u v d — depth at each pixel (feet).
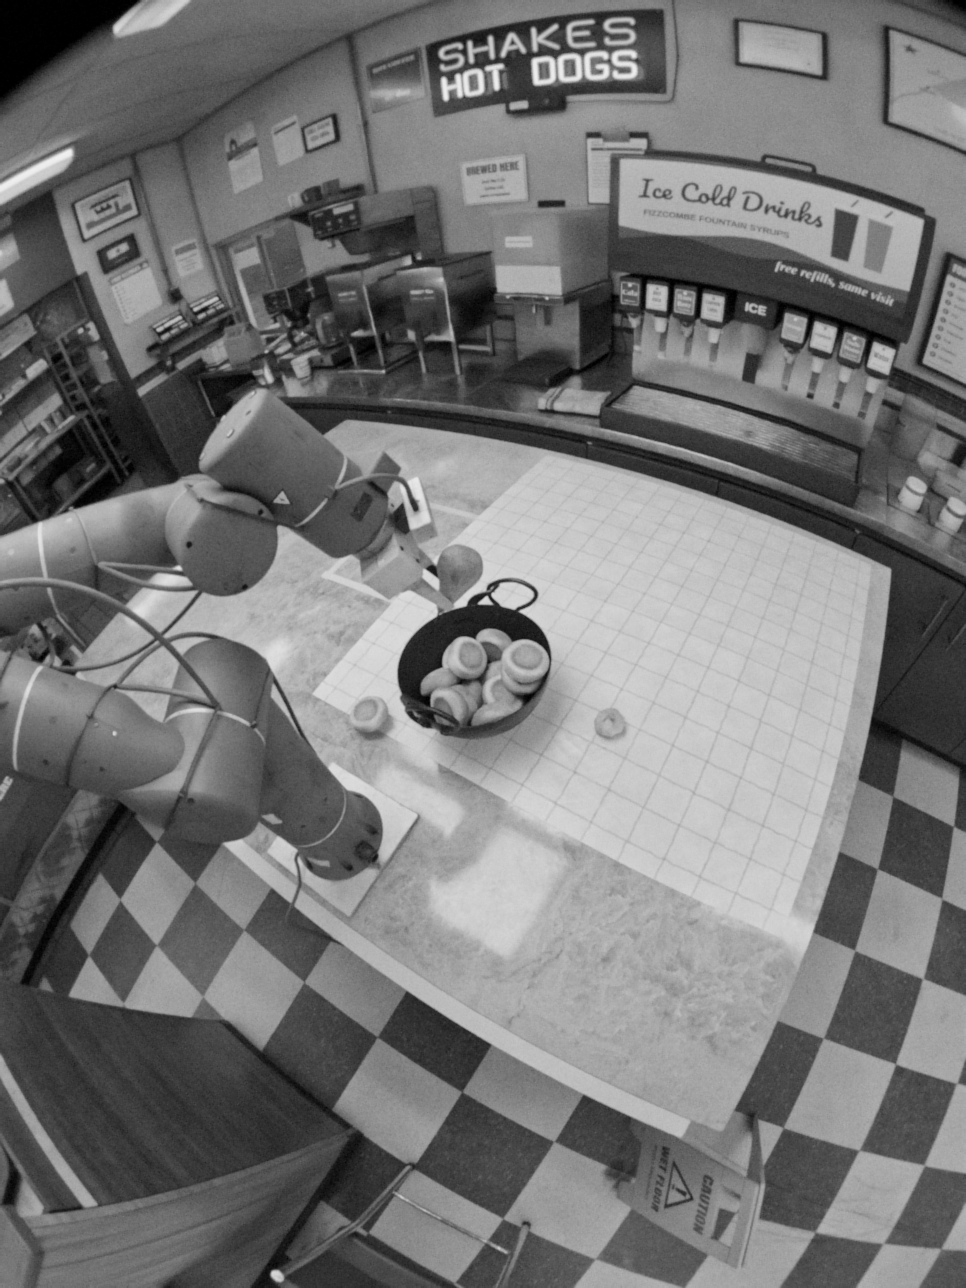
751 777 2.763
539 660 2.634
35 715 0.990
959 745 4.967
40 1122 1.183
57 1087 1.535
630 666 3.178
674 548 3.731
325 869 2.485
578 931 2.408
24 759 0.989
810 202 1.919
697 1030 2.126
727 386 4.132
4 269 2.254
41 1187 0.819
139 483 11.171
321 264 5.763
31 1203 0.831
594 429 4.440
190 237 5.165
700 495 4.102
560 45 1.831
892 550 3.828
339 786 2.311
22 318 5.563
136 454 8.731
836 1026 4.207
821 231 2.078
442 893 2.531
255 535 1.341
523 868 2.582
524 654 2.630
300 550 4.012
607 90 2.368
